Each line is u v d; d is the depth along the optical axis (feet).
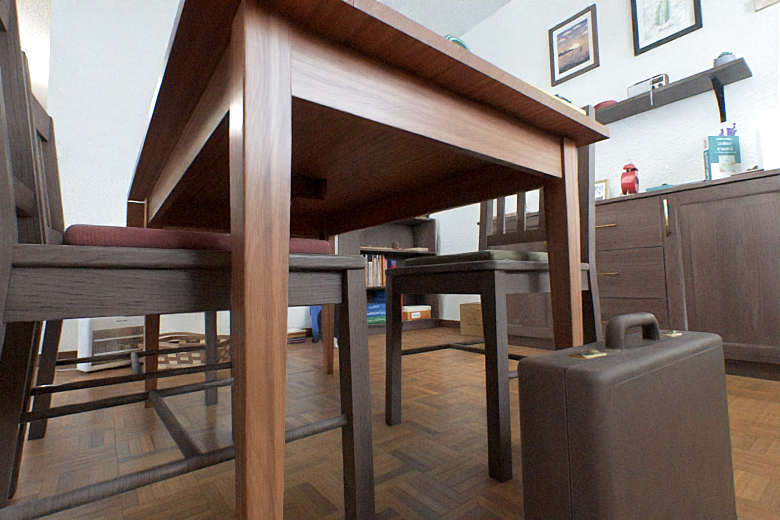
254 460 1.282
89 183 7.211
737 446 2.949
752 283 4.872
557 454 1.326
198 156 2.119
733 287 5.017
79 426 3.680
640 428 1.361
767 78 5.884
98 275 1.292
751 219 4.895
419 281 3.331
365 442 1.886
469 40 10.771
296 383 5.124
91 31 7.388
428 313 11.138
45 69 12.246
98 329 6.100
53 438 3.395
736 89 6.171
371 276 10.061
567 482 1.295
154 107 2.178
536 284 2.949
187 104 2.151
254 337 1.301
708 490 1.728
